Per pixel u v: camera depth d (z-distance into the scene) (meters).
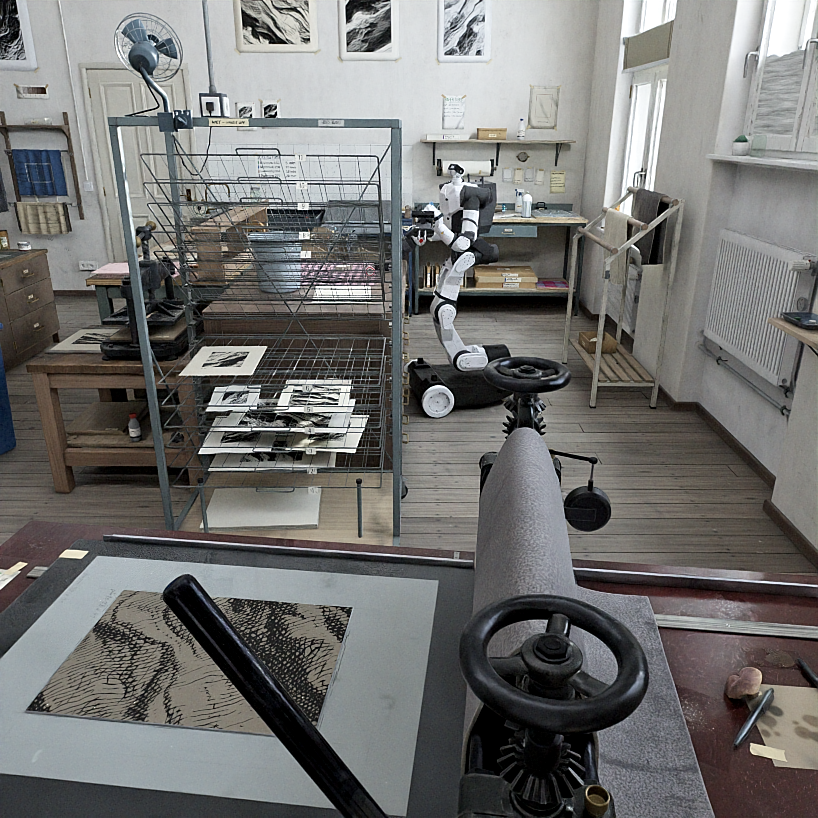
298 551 1.345
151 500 3.402
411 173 6.981
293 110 6.775
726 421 4.108
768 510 3.306
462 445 4.015
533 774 0.591
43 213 6.936
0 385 3.769
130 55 2.056
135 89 6.703
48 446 3.372
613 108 5.973
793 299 3.199
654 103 5.315
